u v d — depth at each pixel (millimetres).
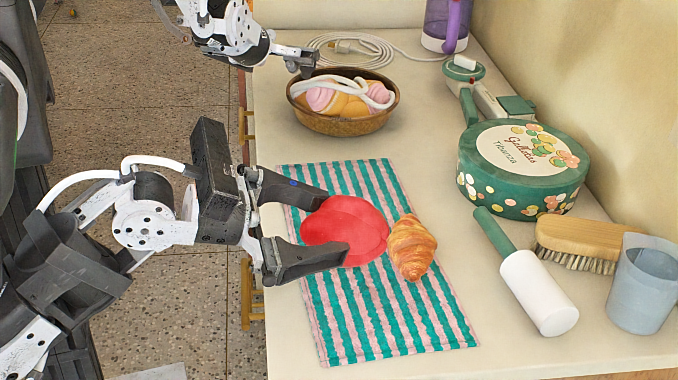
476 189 924
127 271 599
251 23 751
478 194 923
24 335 535
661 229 825
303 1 1422
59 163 2475
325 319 744
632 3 865
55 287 548
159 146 2602
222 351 1776
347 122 1044
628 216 897
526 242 878
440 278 807
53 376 806
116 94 2939
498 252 858
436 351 718
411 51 1375
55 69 3116
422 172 1005
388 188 959
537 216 906
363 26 1476
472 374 698
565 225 841
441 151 1057
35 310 554
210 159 567
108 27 3554
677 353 730
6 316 527
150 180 590
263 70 1272
